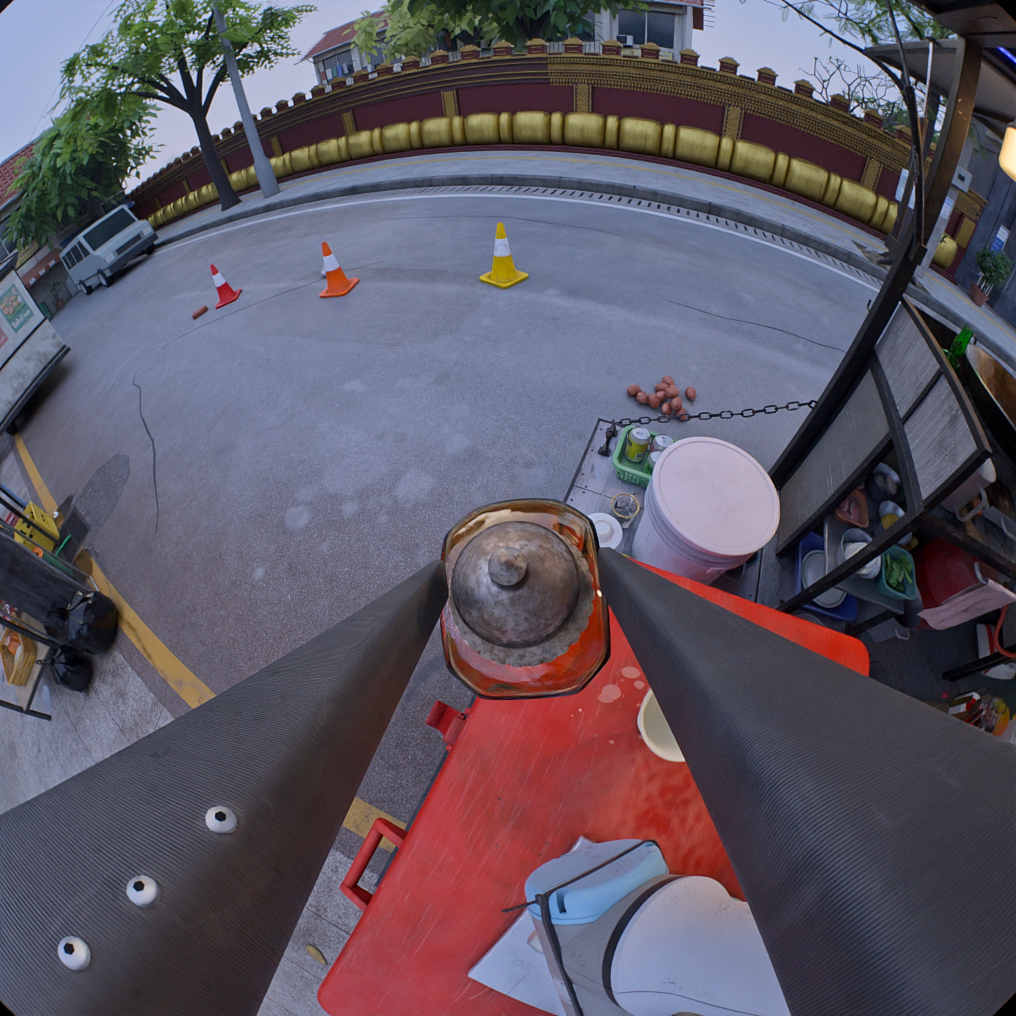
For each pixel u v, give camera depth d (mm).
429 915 260
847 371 730
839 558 722
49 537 1572
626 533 1100
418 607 81
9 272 1657
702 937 89
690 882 130
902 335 516
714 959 73
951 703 645
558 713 376
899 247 450
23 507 1753
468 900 270
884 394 587
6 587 838
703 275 2660
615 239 3057
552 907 143
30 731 958
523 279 2614
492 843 305
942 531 413
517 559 79
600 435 1298
